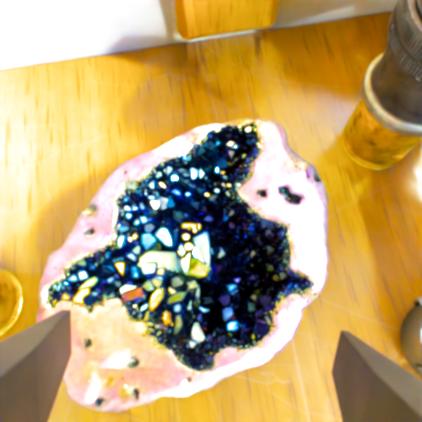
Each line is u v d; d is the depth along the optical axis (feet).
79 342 0.344
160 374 0.335
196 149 0.400
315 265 0.362
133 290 0.361
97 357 0.339
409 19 0.311
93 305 0.355
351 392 0.225
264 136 0.404
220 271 0.395
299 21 0.590
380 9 0.595
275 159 0.395
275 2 0.466
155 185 0.402
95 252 0.370
